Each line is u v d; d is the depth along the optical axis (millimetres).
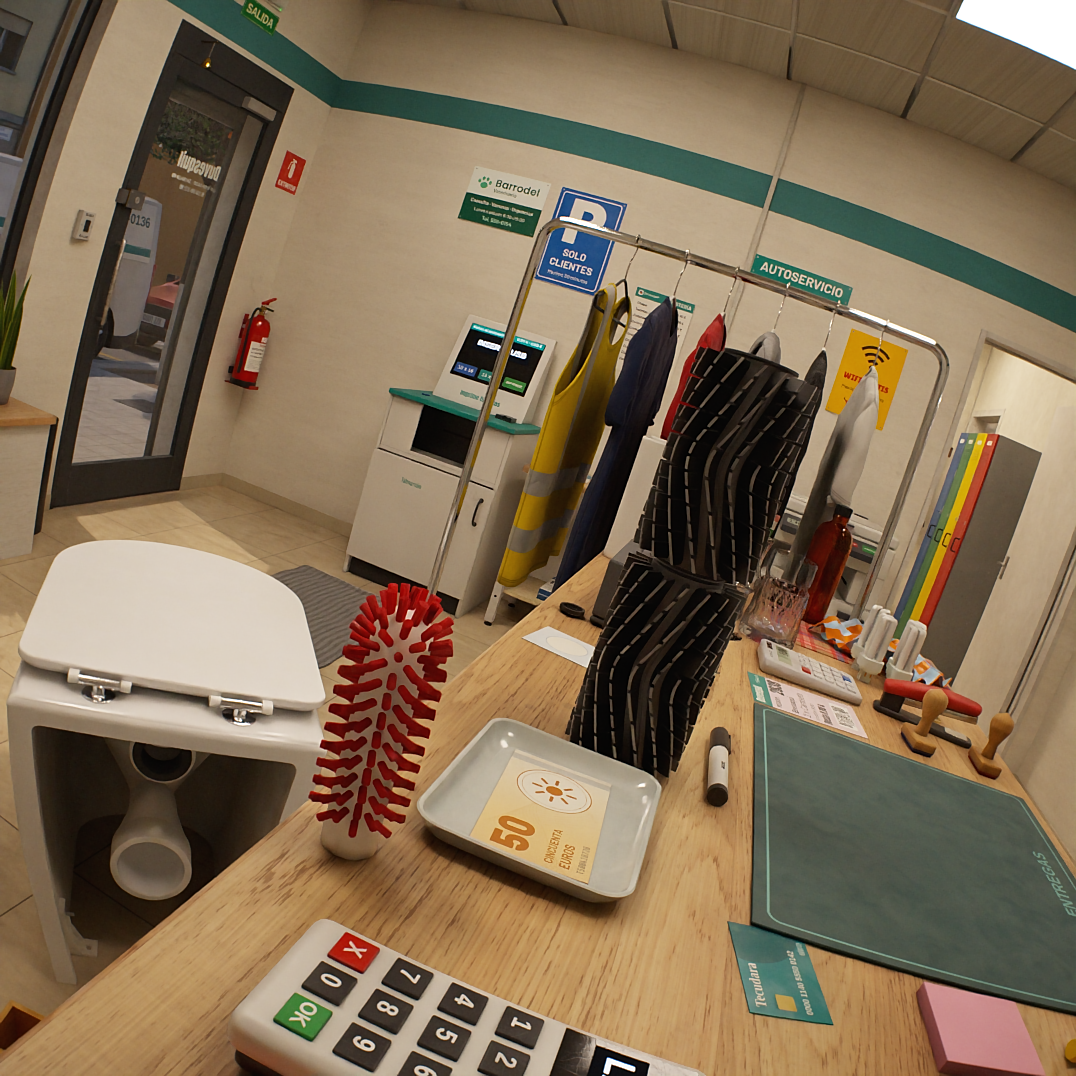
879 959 460
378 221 4121
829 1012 403
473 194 3981
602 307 1724
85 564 1381
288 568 3619
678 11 3188
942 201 3468
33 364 2835
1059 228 3340
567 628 953
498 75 3857
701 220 3757
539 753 612
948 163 3427
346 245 4180
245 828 1479
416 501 3679
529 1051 283
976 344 3541
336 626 3160
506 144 3908
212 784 1696
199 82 3043
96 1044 241
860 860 592
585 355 1724
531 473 1626
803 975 432
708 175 3713
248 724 1153
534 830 504
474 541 3643
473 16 3831
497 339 3959
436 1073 256
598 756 613
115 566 1426
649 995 386
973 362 3545
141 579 1416
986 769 882
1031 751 3702
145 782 1305
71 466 3281
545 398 4062
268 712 1175
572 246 3912
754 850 565
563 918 432
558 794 560
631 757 628
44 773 1218
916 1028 400
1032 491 4454
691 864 530
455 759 537
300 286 4274
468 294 4071
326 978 285
